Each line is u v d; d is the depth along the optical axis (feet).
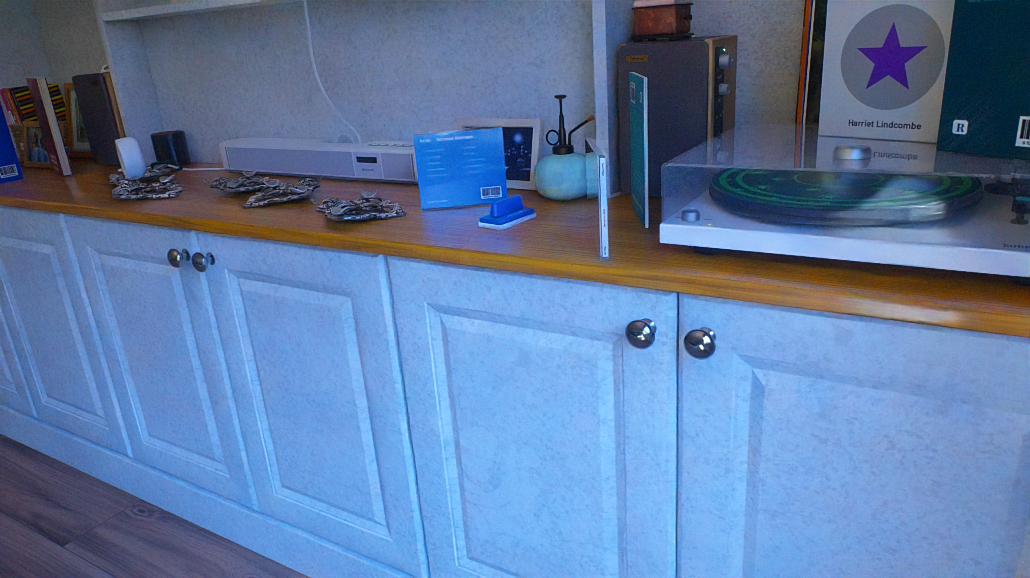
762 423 2.695
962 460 2.360
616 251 2.920
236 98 5.594
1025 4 2.198
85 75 5.978
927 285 2.339
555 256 2.916
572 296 2.954
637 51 3.482
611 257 2.851
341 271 3.642
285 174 5.118
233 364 4.436
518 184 4.130
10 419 6.676
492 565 3.787
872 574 2.659
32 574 4.997
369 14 4.664
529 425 3.314
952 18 2.520
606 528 3.279
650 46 3.443
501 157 3.771
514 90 4.286
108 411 5.564
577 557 3.428
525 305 3.097
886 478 2.514
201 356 4.599
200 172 5.583
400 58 4.648
